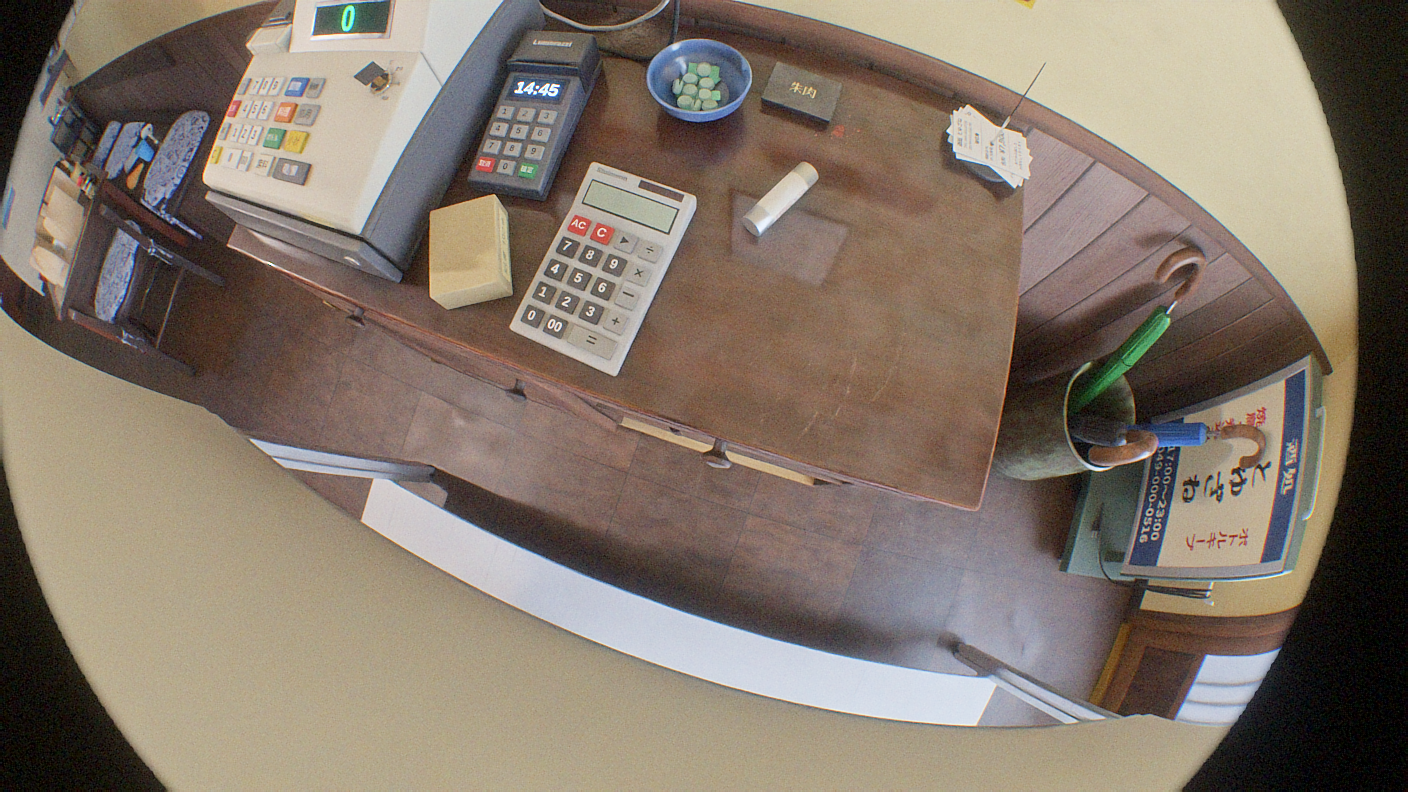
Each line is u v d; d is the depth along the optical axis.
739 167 0.537
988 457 0.446
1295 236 0.310
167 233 1.504
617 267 0.497
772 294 0.500
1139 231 0.590
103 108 1.575
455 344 0.510
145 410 0.410
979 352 0.473
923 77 0.552
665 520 1.307
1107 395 0.937
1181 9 0.247
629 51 0.589
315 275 0.540
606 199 0.514
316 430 1.418
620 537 1.302
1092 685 1.033
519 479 1.353
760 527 1.288
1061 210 0.655
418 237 0.524
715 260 0.512
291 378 1.468
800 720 0.447
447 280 0.480
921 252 0.502
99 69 0.987
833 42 0.560
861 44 0.545
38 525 0.069
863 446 0.459
